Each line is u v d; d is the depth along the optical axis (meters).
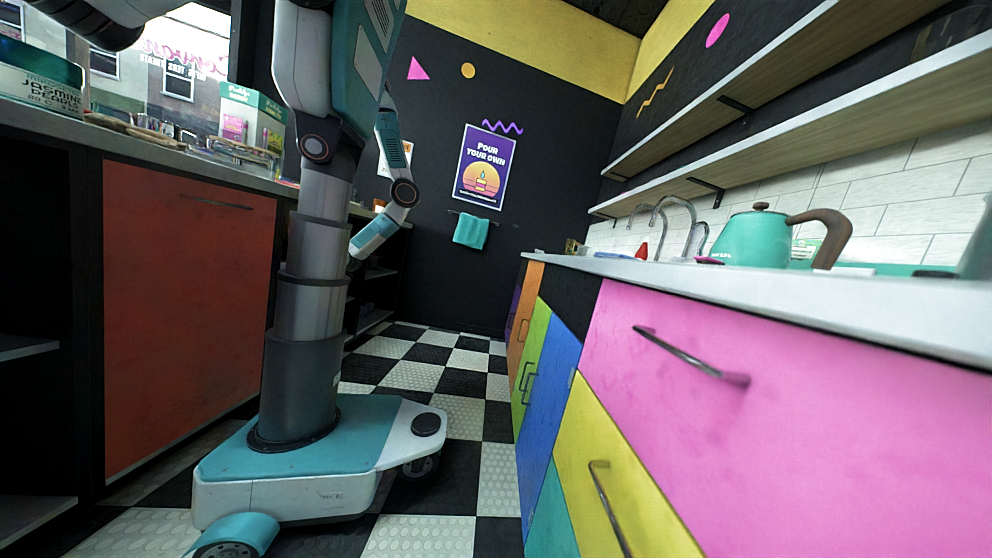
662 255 1.174
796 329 0.185
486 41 1.854
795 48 0.648
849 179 0.581
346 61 0.476
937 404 0.123
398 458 0.653
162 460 0.685
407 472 0.785
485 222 2.022
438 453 0.794
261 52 1.655
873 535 0.133
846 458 0.148
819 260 0.362
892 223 0.502
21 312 0.440
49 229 0.425
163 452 0.683
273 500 0.546
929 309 0.120
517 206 2.113
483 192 2.034
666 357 0.303
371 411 0.782
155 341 0.577
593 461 0.360
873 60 0.592
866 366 0.148
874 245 0.519
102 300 0.483
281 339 0.562
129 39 0.382
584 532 0.389
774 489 0.177
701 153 1.081
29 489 0.493
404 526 0.674
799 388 0.176
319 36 0.448
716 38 1.150
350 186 0.596
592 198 2.207
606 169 1.676
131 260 0.510
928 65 0.380
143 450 0.601
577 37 1.949
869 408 0.144
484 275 2.176
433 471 0.809
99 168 0.445
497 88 1.923
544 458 0.622
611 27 1.976
